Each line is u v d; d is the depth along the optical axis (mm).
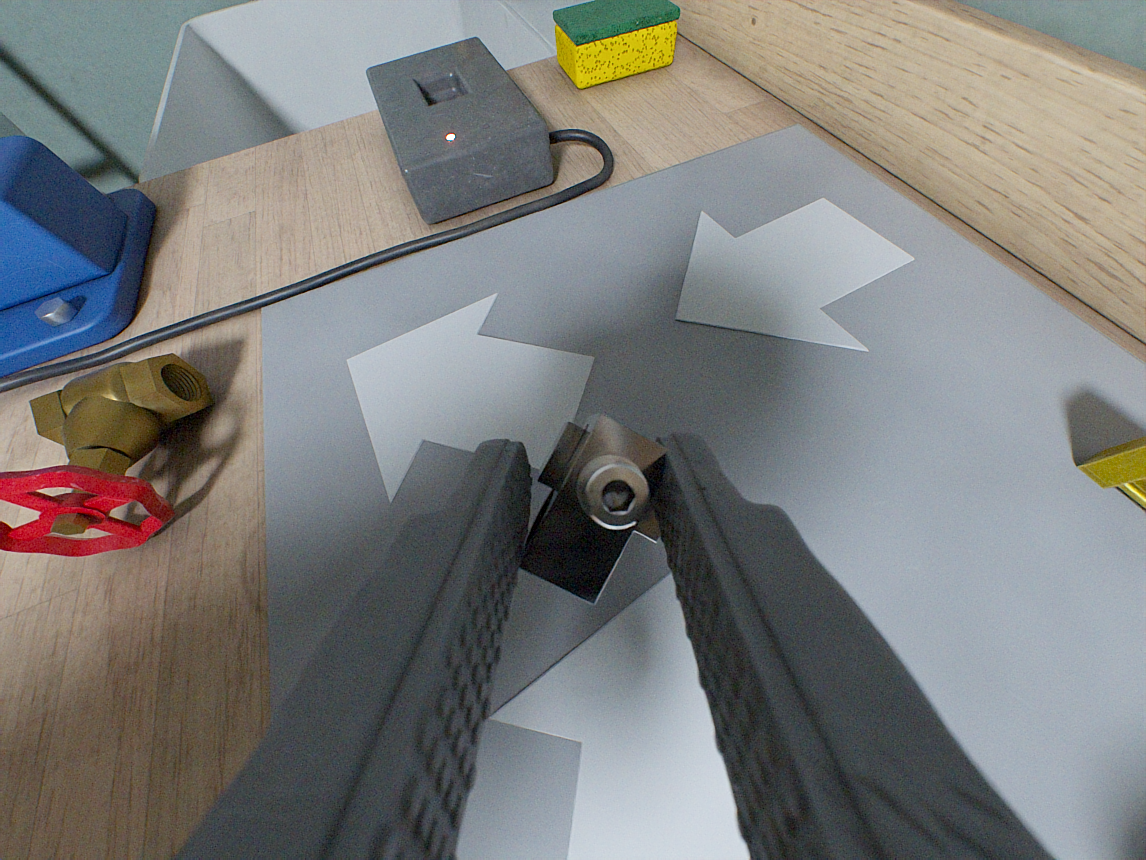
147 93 674
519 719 130
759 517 59
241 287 254
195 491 186
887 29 219
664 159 277
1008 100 186
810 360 186
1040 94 176
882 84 232
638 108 312
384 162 310
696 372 189
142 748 139
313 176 310
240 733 139
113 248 259
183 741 139
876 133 245
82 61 620
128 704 146
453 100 259
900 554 144
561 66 353
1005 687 123
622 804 118
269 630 152
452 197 250
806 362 185
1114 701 119
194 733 140
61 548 159
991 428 162
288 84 704
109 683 150
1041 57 171
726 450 169
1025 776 113
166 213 306
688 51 351
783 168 256
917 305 195
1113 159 164
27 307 243
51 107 645
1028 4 179
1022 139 187
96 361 227
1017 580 136
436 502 170
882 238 217
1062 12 171
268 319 234
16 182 215
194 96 532
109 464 164
